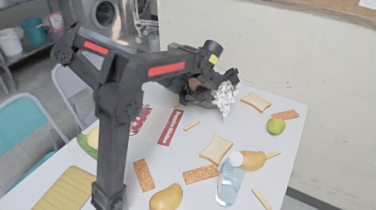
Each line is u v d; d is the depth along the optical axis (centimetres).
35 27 236.7
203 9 103.1
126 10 322.4
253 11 91.7
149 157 78.2
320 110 99.8
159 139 84.2
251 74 108.8
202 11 103.9
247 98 102.3
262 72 105.1
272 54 97.7
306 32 85.2
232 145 82.0
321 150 110.9
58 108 209.8
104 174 47.8
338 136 101.6
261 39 96.6
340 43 80.4
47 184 68.8
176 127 89.1
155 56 46.1
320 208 133.4
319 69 90.2
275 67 100.3
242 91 109.0
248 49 102.5
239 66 109.9
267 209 63.1
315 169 119.6
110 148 44.2
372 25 69.4
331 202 126.2
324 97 95.5
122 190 53.4
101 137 45.2
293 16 84.5
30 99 99.9
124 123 44.1
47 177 70.8
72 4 272.7
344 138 100.4
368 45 75.2
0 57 206.2
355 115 91.8
